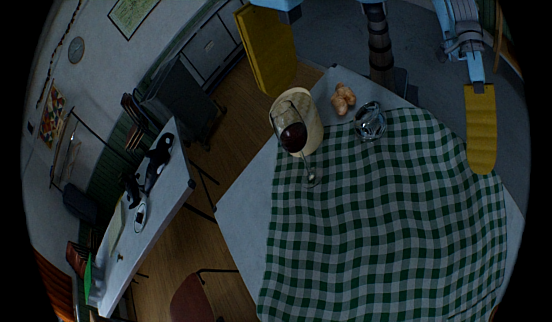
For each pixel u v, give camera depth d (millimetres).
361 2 744
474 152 260
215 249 1587
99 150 2260
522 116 490
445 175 403
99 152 2270
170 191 982
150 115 2651
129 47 2009
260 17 262
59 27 959
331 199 558
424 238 377
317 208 567
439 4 382
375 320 354
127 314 1766
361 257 446
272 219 622
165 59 2277
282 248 563
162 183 1064
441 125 453
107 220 2599
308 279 486
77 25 1244
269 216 633
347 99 645
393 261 399
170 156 1145
